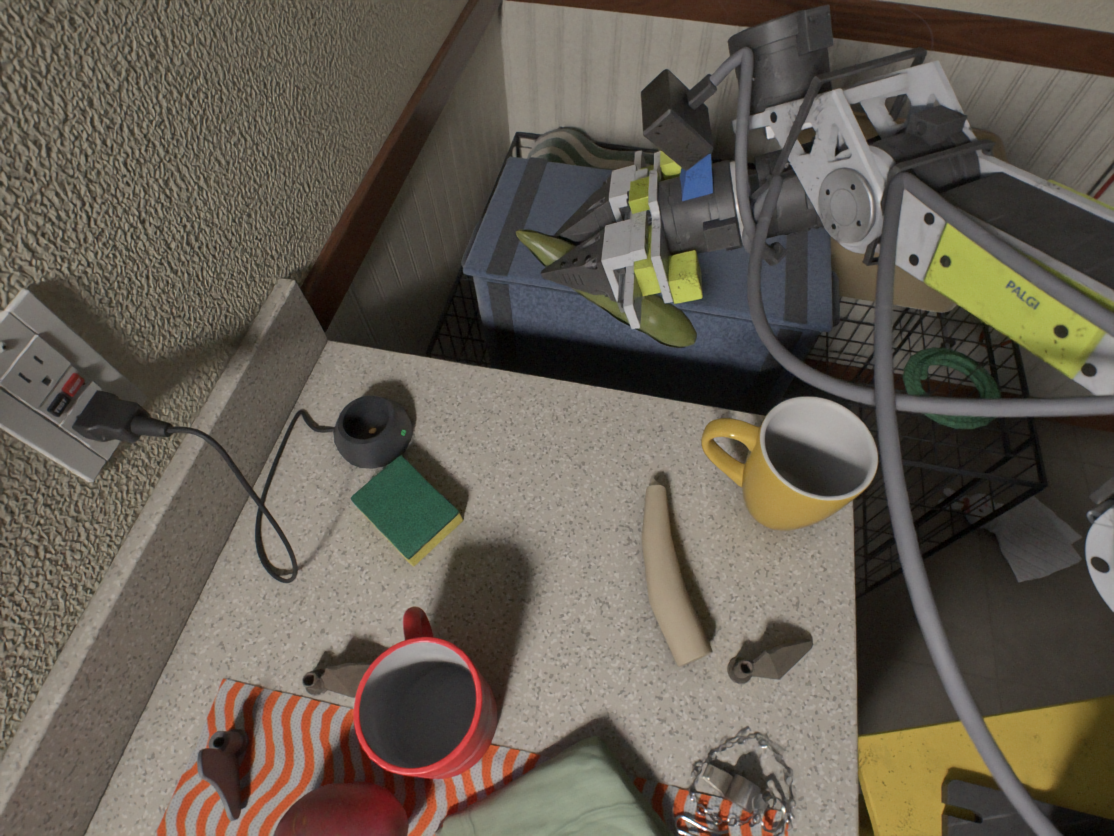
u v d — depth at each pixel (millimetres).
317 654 473
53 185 332
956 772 456
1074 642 1332
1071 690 1281
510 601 494
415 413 584
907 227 308
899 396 246
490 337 802
